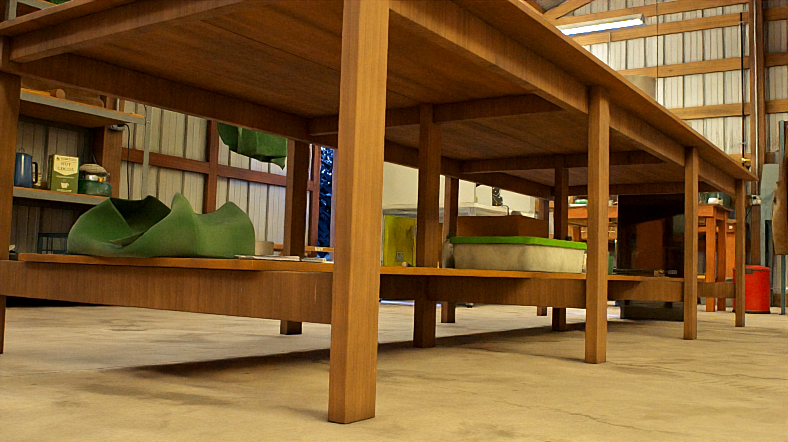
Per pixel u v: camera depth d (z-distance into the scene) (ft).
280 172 21.640
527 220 11.231
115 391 4.948
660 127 9.720
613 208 22.377
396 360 7.307
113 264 5.423
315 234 22.685
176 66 7.497
